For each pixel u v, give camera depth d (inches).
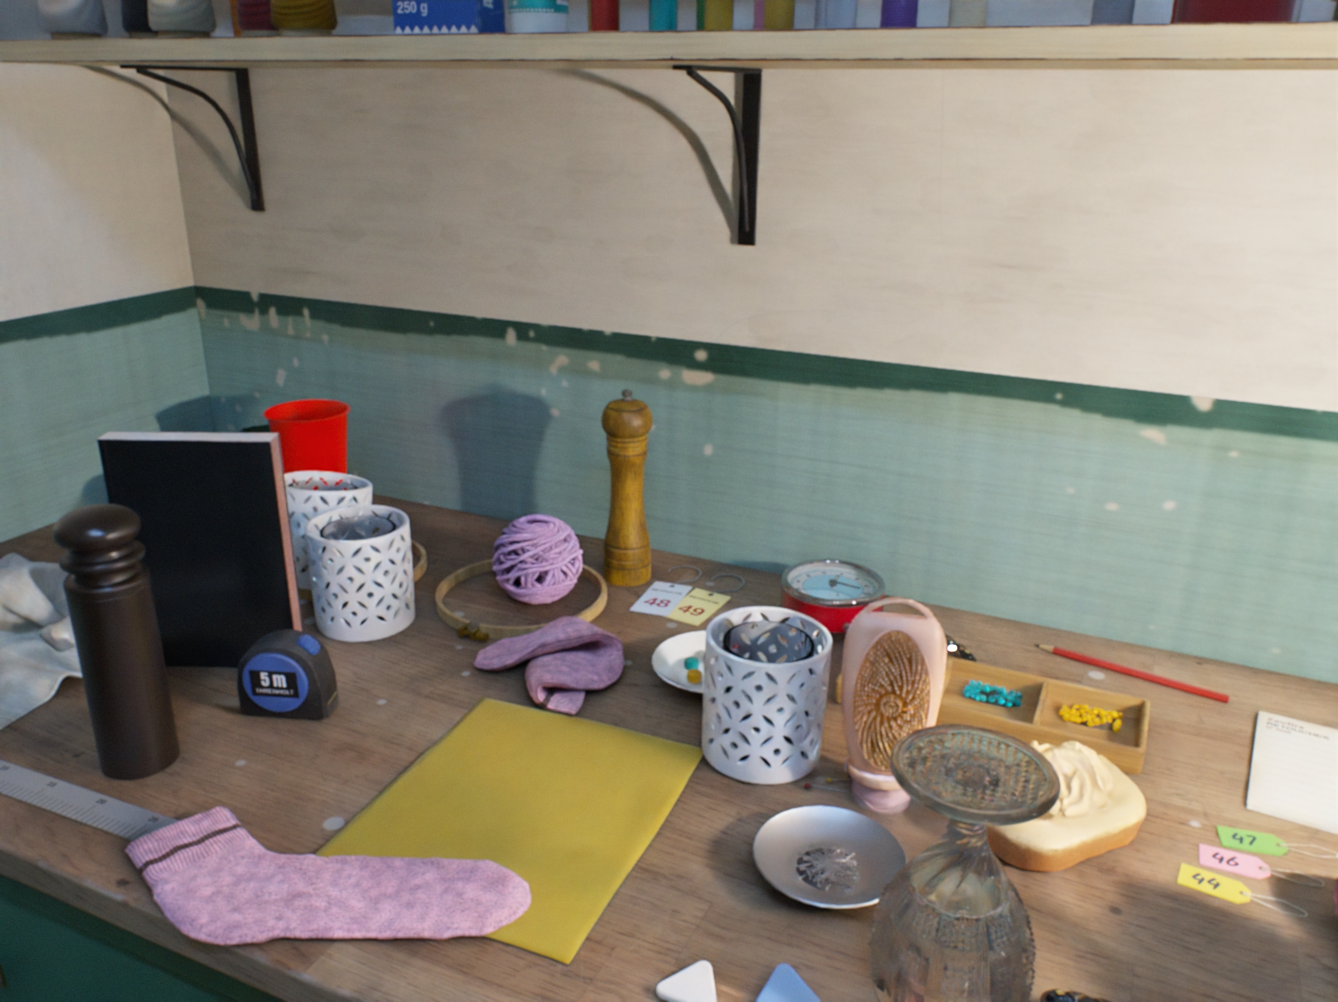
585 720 34.58
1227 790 31.55
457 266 47.72
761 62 30.57
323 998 24.49
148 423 53.76
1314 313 34.35
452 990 24.27
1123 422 37.84
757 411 43.72
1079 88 35.17
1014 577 41.31
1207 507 37.54
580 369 46.67
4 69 44.60
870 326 40.63
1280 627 37.77
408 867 27.49
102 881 27.47
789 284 41.47
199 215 53.28
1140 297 36.36
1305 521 36.36
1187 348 36.24
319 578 38.89
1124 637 40.23
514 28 33.56
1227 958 25.40
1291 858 28.76
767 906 26.87
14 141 45.45
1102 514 39.15
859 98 38.20
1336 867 28.44
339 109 47.76
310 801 30.64
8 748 32.93
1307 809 30.56
